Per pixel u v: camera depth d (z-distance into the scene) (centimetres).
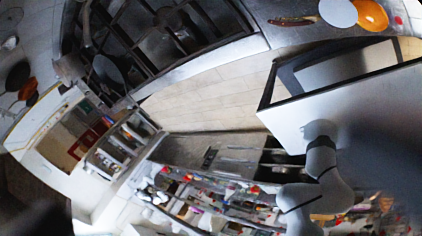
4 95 24.8
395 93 18.4
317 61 65.2
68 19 29.4
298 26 19.5
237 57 32.9
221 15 40.5
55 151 296.9
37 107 84.6
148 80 51.9
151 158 259.8
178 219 179.0
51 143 288.7
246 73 125.3
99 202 210.9
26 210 36.0
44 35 27.1
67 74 54.3
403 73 12.1
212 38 51.2
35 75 47.7
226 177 140.6
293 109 48.2
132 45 40.5
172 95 199.3
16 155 81.2
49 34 30.0
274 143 165.3
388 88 19.7
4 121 35.0
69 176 180.5
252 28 25.6
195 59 38.3
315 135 43.1
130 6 43.8
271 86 71.2
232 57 33.4
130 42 39.7
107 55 43.1
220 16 41.0
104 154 210.0
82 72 64.8
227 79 140.4
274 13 19.3
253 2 18.7
